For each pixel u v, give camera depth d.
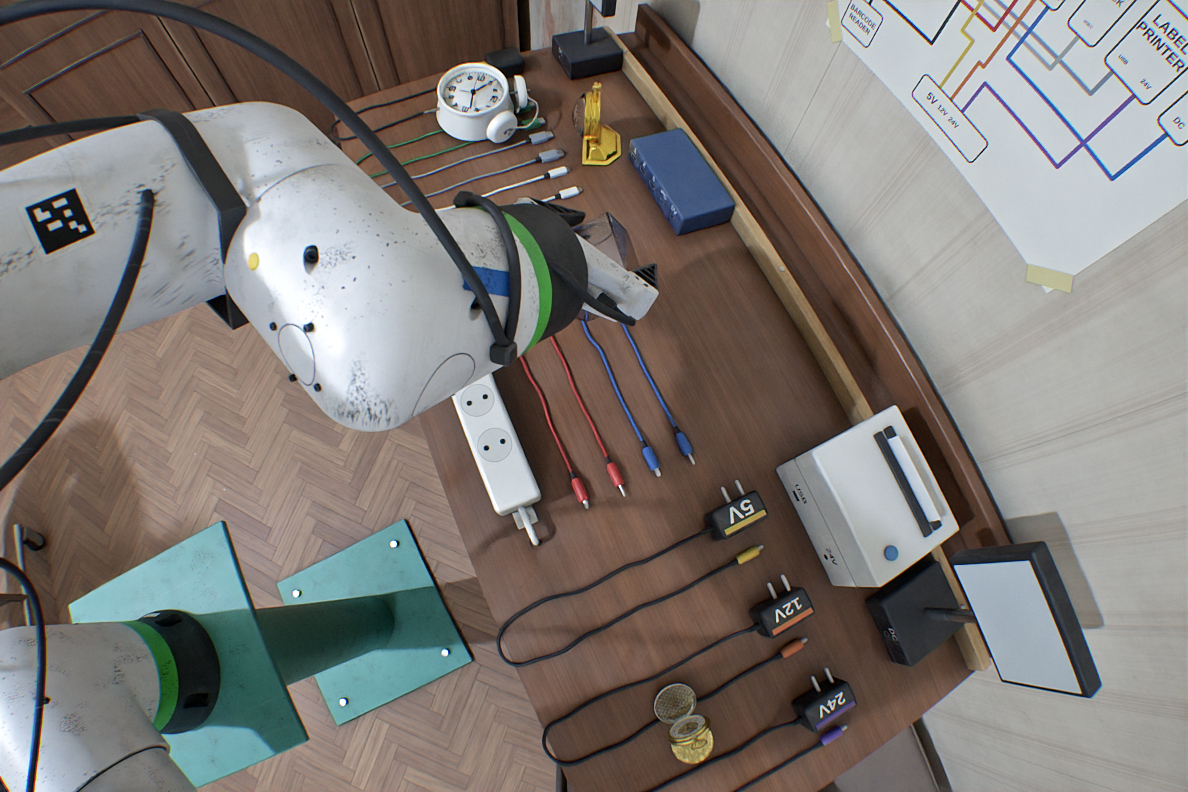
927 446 0.591
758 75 0.666
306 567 1.178
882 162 0.539
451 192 0.677
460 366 0.242
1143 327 0.322
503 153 0.707
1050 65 0.309
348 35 1.193
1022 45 0.322
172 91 1.048
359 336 0.195
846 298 0.641
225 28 0.129
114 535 1.132
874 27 0.454
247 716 0.468
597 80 0.778
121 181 0.163
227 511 1.198
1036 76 0.325
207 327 1.359
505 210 0.300
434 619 1.161
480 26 1.361
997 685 0.625
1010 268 0.436
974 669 0.509
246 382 1.317
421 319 0.210
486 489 0.552
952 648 0.530
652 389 0.605
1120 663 0.411
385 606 1.142
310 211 0.203
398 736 1.070
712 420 0.599
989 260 0.457
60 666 0.288
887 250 0.593
